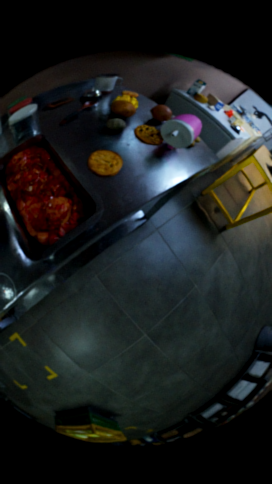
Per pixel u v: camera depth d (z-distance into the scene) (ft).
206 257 4.568
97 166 1.045
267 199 6.722
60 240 0.780
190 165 1.315
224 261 4.752
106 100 1.268
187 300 4.185
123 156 1.146
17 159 0.749
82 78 1.047
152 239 4.209
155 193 1.153
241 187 5.854
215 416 1.942
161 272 4.124
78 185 0.891
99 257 3.801
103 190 1.057
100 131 1.145
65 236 0.790
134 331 3.698
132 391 3.308
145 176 1.159
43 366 2.874
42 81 0.577
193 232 4.583
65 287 3.486
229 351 4.335
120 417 2.881
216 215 4.977
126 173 1.124
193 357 3.949
